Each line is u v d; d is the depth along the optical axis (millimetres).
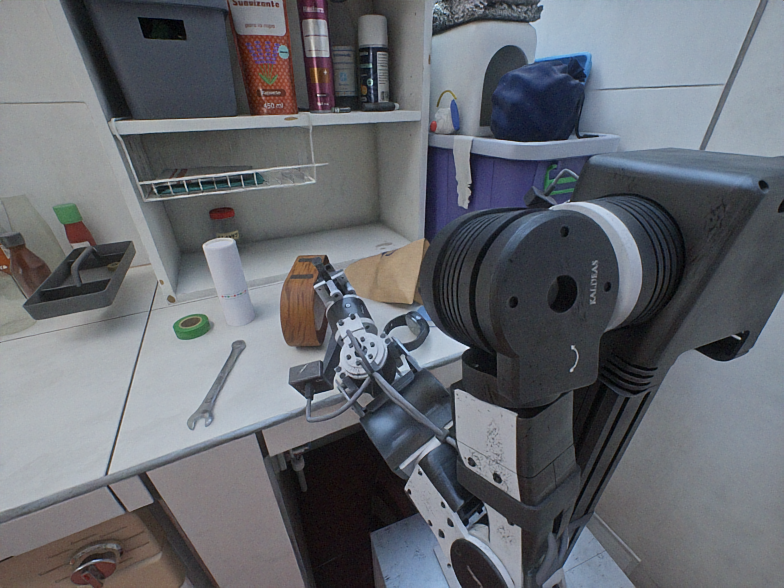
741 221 192
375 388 373
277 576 588
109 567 421
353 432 1501
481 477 242
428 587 646
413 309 648
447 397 332
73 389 481
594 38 655
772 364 531
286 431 441
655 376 246
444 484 275
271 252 865
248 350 550
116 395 469
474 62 645
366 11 805
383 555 693
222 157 813
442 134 734
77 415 440
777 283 244
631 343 244
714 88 518
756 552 608
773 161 222
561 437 234
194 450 394
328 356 413
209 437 407
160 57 525
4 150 661
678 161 229
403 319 568
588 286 196
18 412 447
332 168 936
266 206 907
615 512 867
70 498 354
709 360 605
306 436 462
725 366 586
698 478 668
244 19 595
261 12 597
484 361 240
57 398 467
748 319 256
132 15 491
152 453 390
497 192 643
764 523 588
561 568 528
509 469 221
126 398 466
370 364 349
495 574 235
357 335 396
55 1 446
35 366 526
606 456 370
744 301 239
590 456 354
